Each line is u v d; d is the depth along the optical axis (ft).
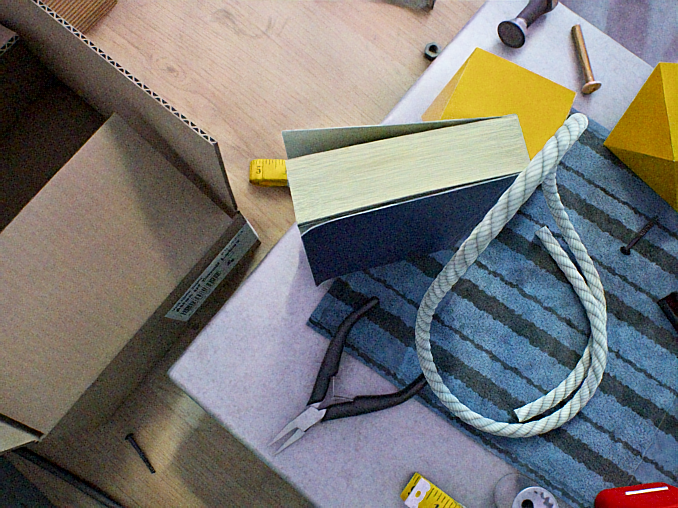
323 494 1.264
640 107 1.305
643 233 1.353
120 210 1.212
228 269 1.608
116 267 1.243
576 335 1.322
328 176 0.786
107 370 1.316
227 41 1.885
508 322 1.328
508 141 0.797
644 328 1.325
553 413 1.269
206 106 1.838
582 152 1.413
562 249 1.363
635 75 1.471
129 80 1.039
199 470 1.614
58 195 1.136
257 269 1.369
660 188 1.347
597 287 1.313
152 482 1.607
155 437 1.632
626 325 1.326
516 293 1.341
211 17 1.904
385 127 0.809
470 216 1.013
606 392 1.296
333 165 0.789
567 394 1.266
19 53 1.640
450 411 1.287
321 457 1.280
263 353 1.326
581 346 1.317
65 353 1.235
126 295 1.273
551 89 1.236
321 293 1.355
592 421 1.283
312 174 0.786
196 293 1.500
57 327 1.210
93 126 1.799
